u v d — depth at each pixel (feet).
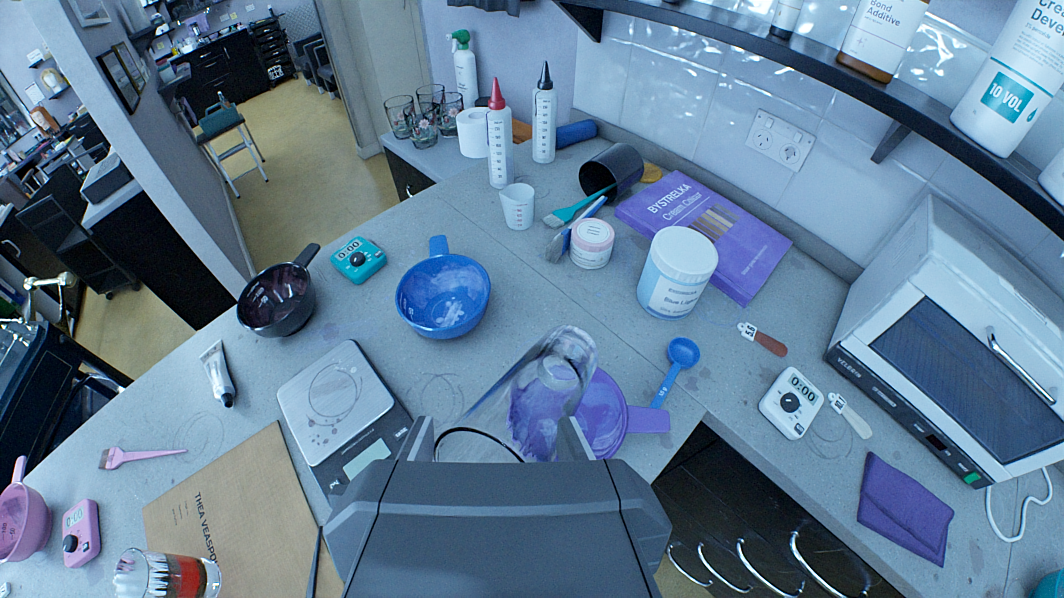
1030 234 0.882
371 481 0.344
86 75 1.953
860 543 1.029
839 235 1.762
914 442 1.228
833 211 1.720
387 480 0.349
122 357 4.742
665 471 2.084
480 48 3.127
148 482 1.131
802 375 1.409
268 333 1.465
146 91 3.688
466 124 2.696
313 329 1.650
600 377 1.331
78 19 1.733
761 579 1.635
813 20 1.229
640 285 1.695
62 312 2.309
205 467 1.197
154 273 3.785
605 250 1.773
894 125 1.100
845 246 1.763
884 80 0.923
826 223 1.793
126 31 3.484
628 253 1.938
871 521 1.049
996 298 0.786
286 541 1.067
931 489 1.085
